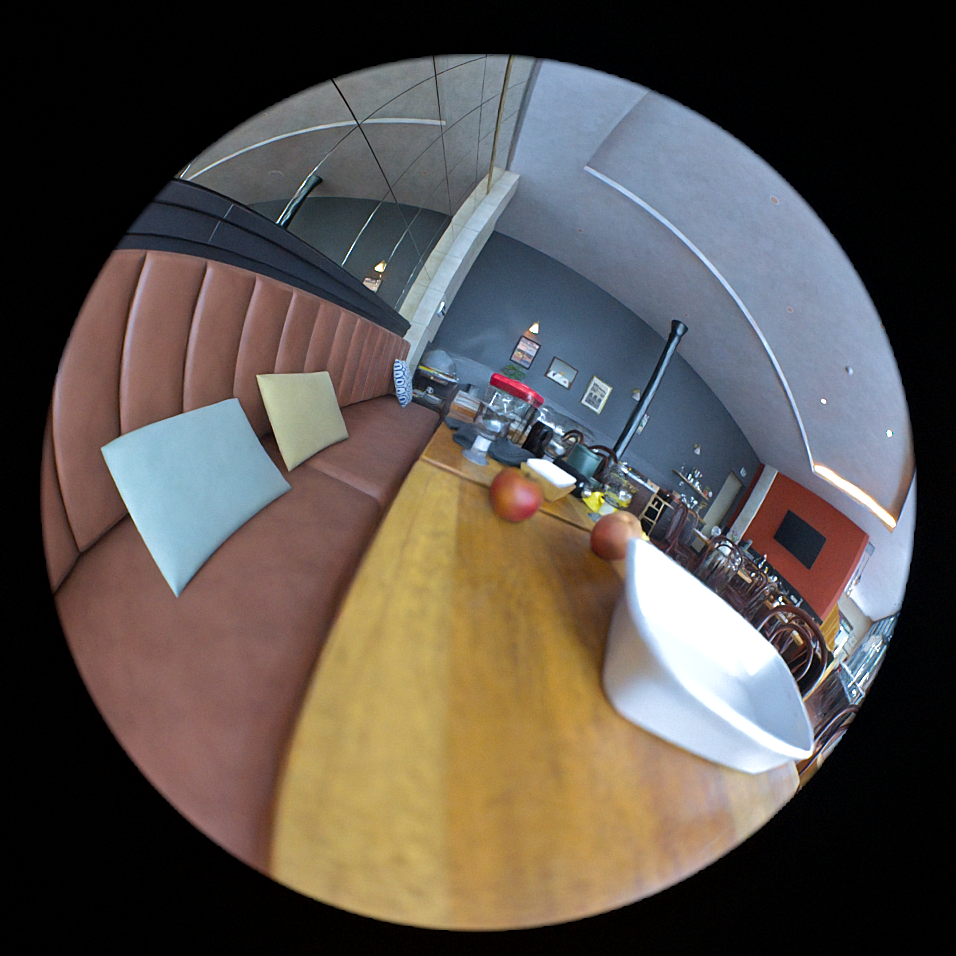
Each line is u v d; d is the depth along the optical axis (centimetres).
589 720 12.5
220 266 21.7
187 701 11.0
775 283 75.9
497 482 32.1
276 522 47.1
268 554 39.7
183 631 17.9
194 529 26.9
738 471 452.1
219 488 34.3
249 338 43.1
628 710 12.6
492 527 31.2
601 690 15.3
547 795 7.2
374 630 13.4
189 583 23.9
